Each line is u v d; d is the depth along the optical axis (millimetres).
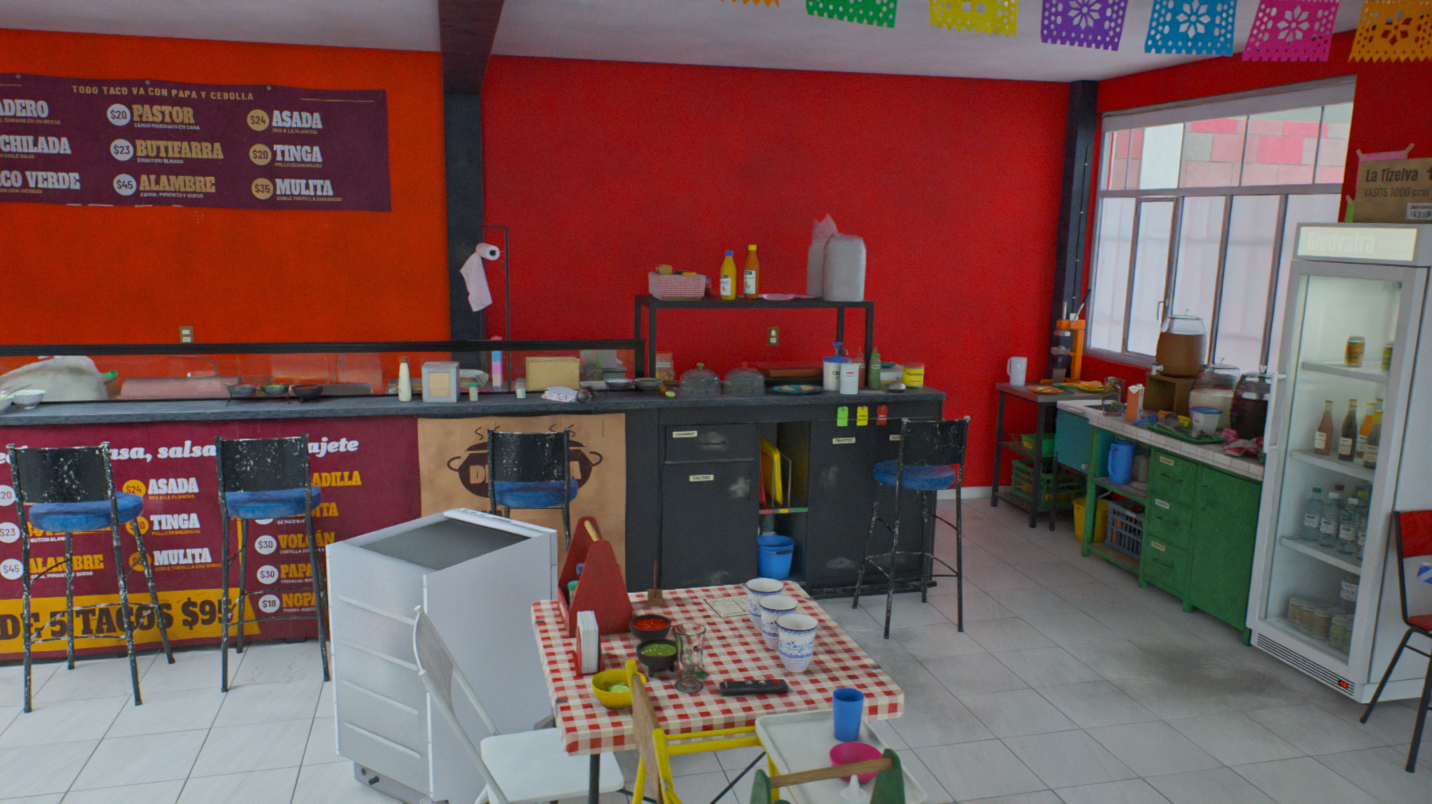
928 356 6706
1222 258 5540
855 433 4921
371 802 3261
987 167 6540
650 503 4715
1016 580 5393
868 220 6464
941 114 6422
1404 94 4407
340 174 5847
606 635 2739
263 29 5244
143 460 4134
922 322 6655
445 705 2344
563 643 2682
